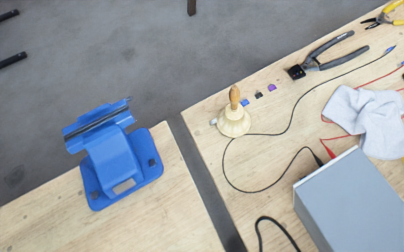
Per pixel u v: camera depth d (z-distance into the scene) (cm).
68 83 216.9
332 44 104.6
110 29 242.3
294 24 229.2
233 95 81.9
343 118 89.6
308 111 93.2
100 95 209.1
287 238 75.2
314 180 70.3
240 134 90.1
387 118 88.5
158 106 200.6
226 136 91.0
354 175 70.2
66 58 229.7
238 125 89.3
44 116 203.7
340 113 90.8
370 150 84.7
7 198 175.9
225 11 242.5
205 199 166.6
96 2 261.0
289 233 75.8
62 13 257.1
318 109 93.3
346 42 106.1
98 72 220.0
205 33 231.7
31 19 256.2
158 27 239.2
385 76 97.3
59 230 80.6
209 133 92.0
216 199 166.1
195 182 172.0
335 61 100.1
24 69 227.3
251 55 216.9
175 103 200.8
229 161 86.8
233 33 229.4
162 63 219.6
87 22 248.7
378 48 103.6
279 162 85.5
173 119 194.6
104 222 80.8
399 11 111.7
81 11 256.5
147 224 79.6
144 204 82.4
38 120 202.4
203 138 91.3
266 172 84.3
